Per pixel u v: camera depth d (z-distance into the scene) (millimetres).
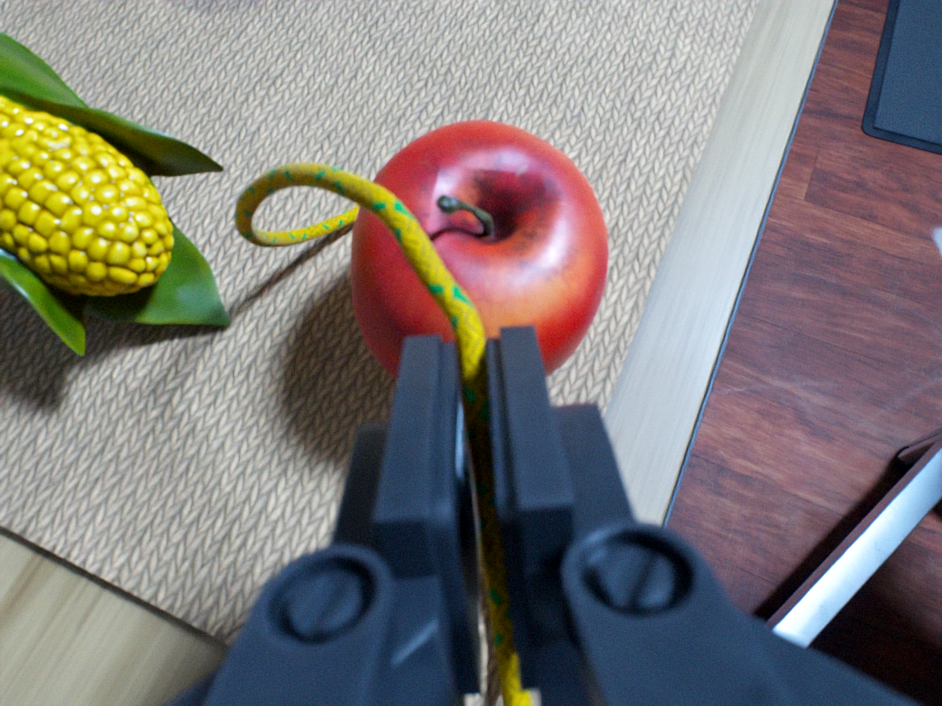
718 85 221
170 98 227
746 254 198
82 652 159
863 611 833
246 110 223
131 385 183
